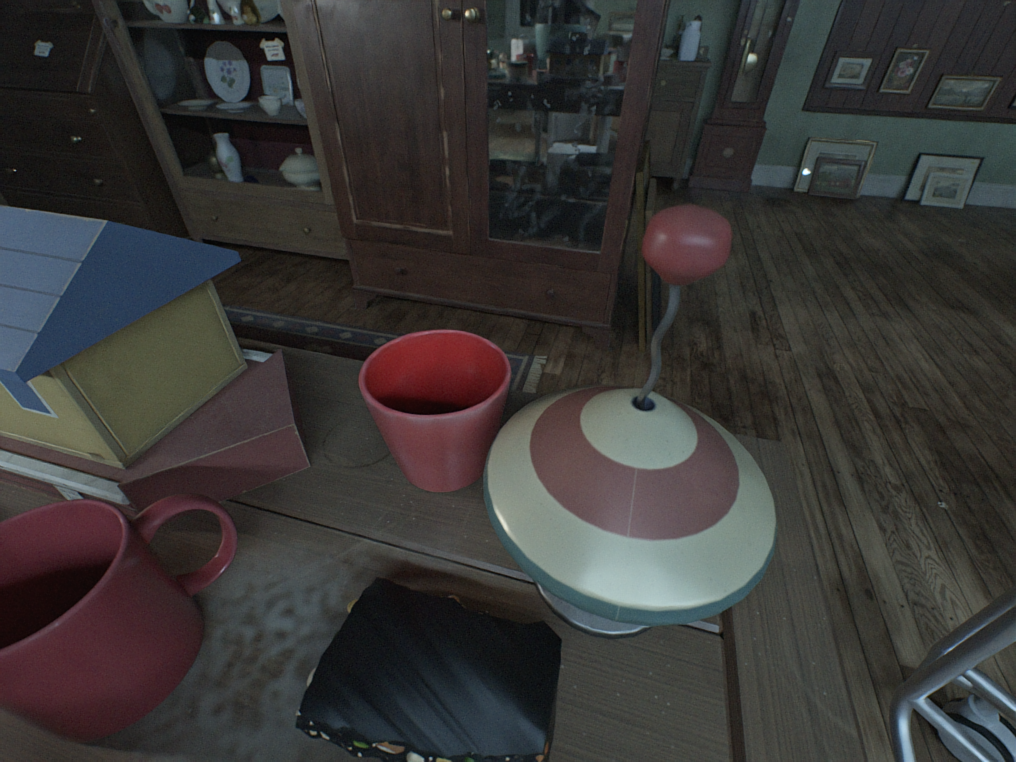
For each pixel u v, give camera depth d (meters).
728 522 0.221
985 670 0.974
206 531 0.340
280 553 0.327
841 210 3.288
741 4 2.979
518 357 1.813
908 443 1.492
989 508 1.298
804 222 3.081
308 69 1.514
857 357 1.865
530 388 1.670
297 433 0.365
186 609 0.268
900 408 1.625
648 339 1.896
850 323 2.072
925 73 3.096
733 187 3.578
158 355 0.347
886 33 3.034
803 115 3.416
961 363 1.846
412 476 0.359
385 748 0.227
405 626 0.267
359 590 0.308
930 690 0.667
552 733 0.238
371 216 1.778
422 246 1.793
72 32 1.899
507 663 0.251
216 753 0.239
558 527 0.221
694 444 0.230
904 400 1.660
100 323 0.290
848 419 1.576
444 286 1.901
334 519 0.350
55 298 0.268
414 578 0.315
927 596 1.097
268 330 1.931
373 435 0.420
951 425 1.562
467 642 0.260
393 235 1.798
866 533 1.228
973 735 0.812
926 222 3.125
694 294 2.259
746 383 1.720
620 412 0.229
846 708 0.260
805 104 3.353
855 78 3.197
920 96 3.170
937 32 2.969
